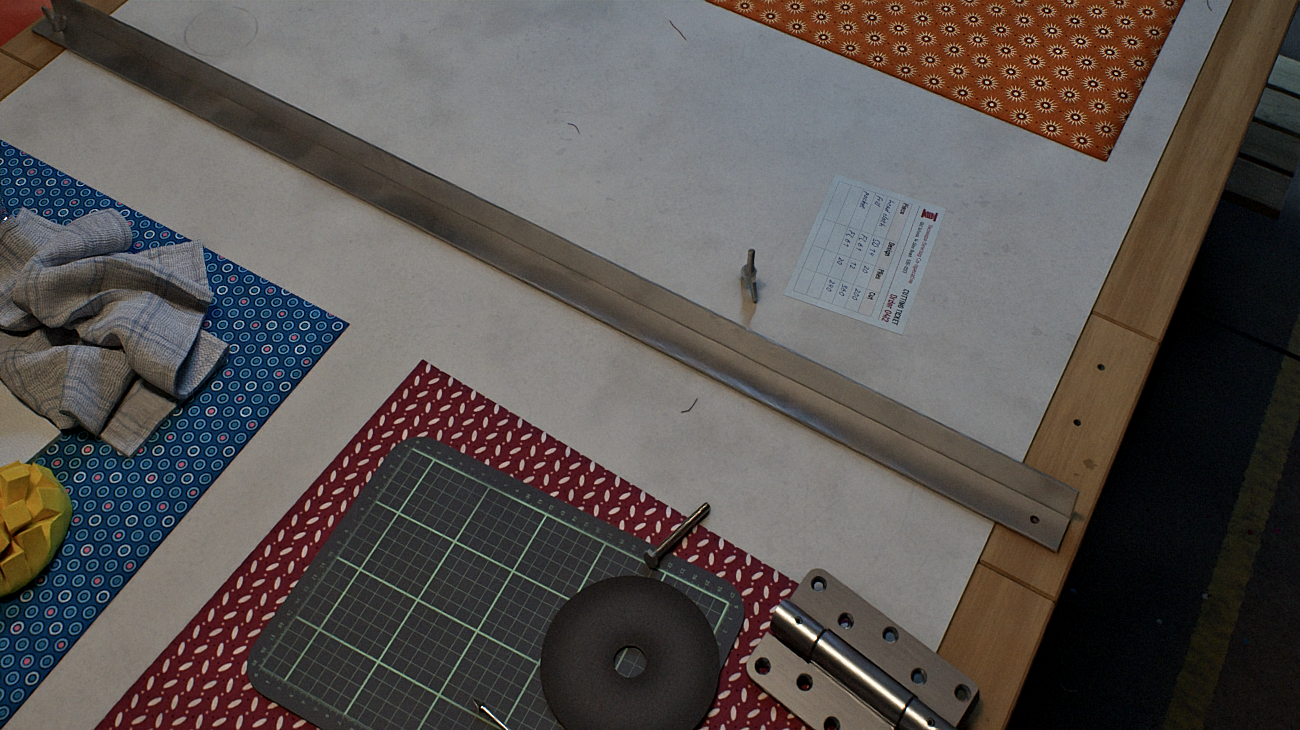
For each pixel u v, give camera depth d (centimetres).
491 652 98.3
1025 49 140.8
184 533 104.7
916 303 119.6
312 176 128.8
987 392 113.6
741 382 113.6
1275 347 242.8
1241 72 139.0
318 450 109.5
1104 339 117.2
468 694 96.3
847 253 123.1
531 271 121.1
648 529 105.1
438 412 111.8
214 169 129.3
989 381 114.3
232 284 120.2
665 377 114.3
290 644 98.6
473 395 112.9
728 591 101.5
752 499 106.9
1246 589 212.8
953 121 134.1
